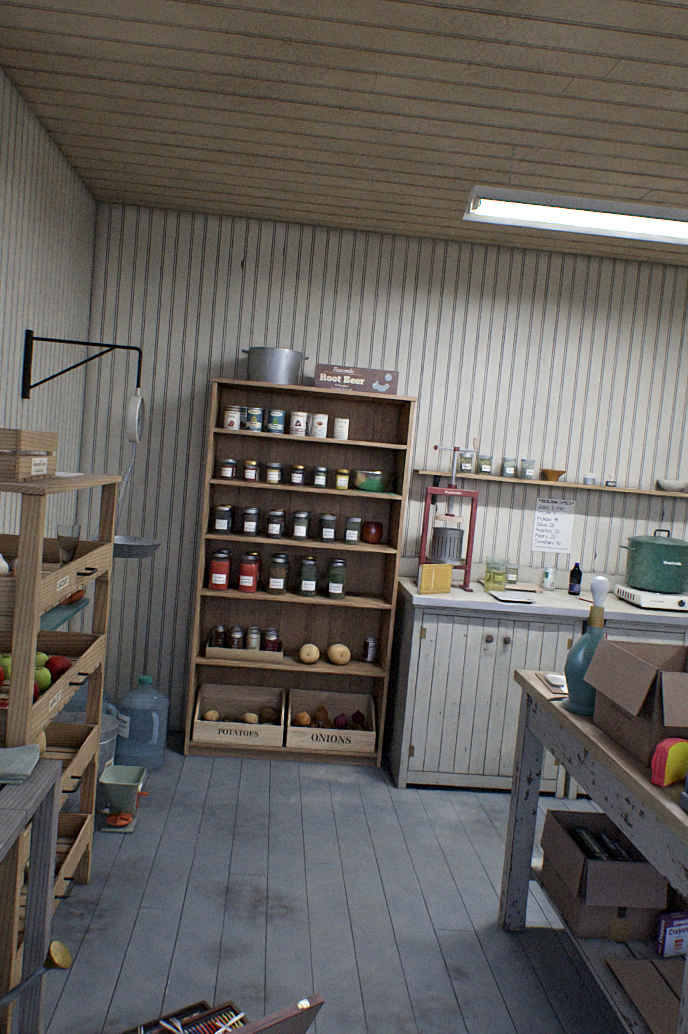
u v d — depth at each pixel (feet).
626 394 14.356
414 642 12.413
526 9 6.813
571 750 7.505
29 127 9.872
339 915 8.939
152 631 14.102
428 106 8.812
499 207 9.593
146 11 7.383
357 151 10.266
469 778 12.633
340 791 12.275
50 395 11.731
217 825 10.811
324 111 9.164
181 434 13.886
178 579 14.067
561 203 9.636
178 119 9.764
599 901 7.509
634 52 7.333
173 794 11.645
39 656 7.957
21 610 6.079
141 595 14.043
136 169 11.703
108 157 11.300
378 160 10.514
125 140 10.617
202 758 13.087
